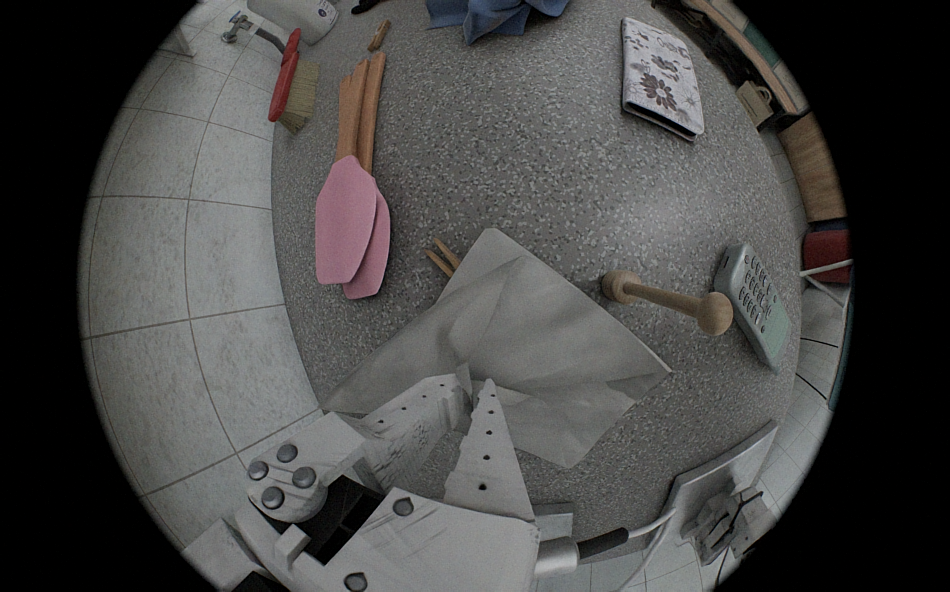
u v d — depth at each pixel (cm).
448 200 17.2
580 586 18.9
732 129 7.8
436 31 16.0
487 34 14.4
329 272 15.1
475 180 16.4
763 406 7.5
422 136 17.5
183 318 11.6
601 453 14.5
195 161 12.9
